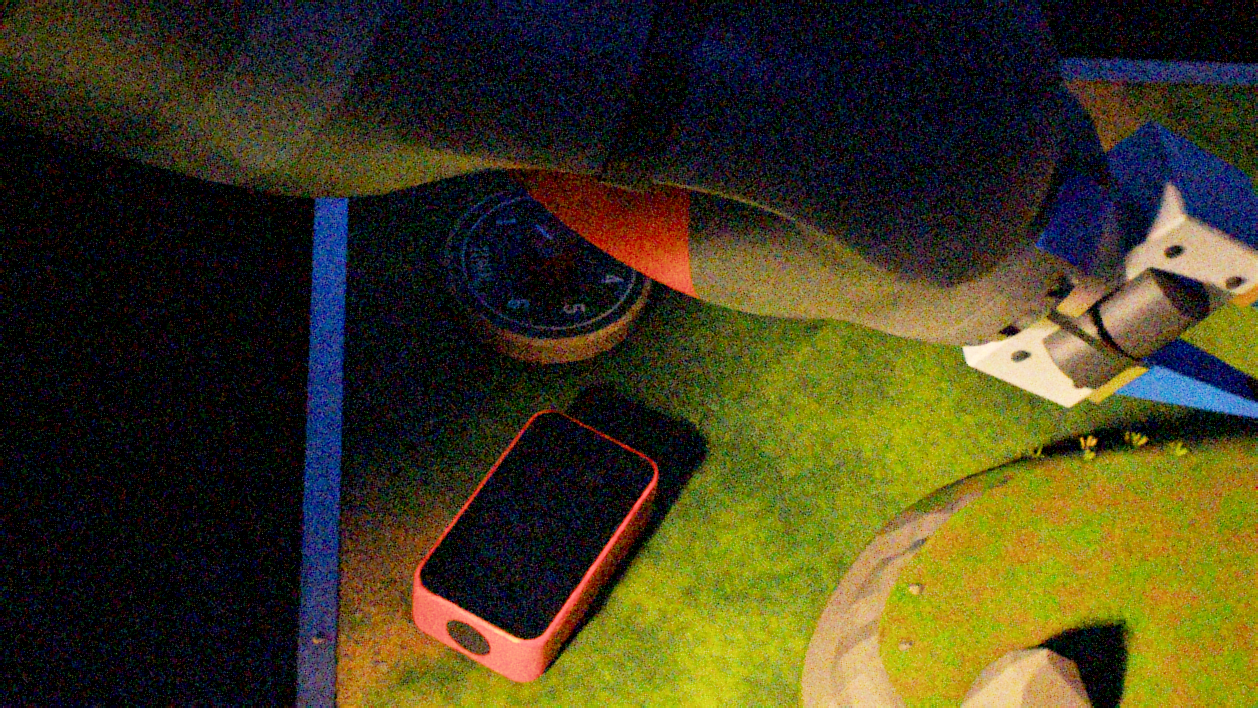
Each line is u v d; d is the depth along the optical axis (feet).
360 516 3.596
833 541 3.648
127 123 2.009
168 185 7.817
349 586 3.521
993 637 3.400
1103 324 2.813
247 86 1.999
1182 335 3.956
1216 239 2.752
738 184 2.195
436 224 3.951
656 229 2.399
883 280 2.335
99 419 7.241
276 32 1.973
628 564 3.589
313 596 3.501
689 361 3.829
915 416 3.805
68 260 7.594
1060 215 2.589
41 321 7.441
